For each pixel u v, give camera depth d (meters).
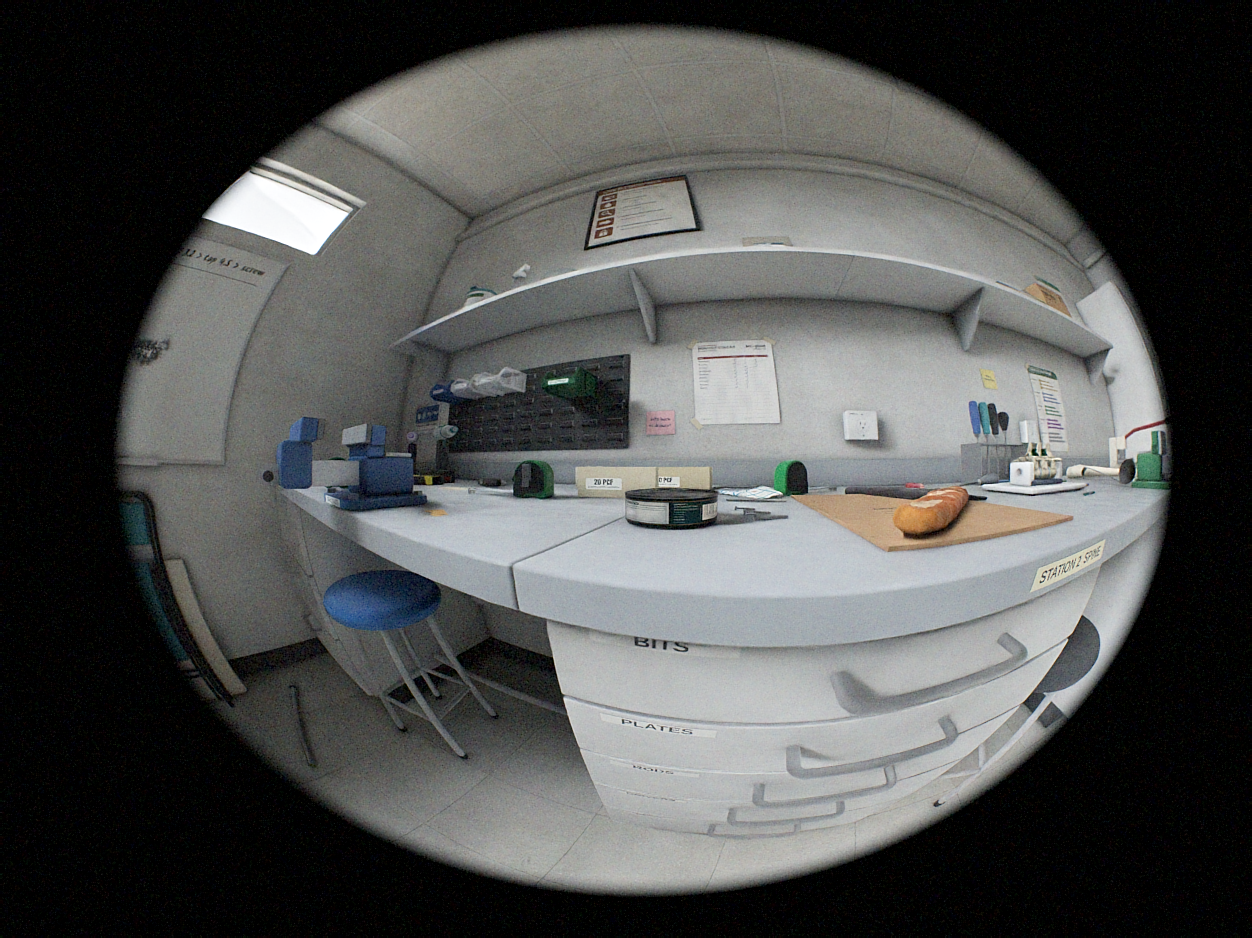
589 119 0.478
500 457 0.955
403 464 0.318
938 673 0.080
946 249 0.477
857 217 0.594
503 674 0.809
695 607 0.111
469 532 0.200
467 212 1.124
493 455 0.965
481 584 0.145
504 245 1.057
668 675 0.133
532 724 0.545
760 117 0.384
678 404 0.788
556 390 0.769
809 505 0.329
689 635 0.111
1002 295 0.298
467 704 0.574
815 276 0.559
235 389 0.340
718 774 0.112
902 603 0.084
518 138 0.549
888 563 0.114
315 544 0.429
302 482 0.180
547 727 0.542
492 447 0.962
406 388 1.175
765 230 0.710
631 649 0.140
